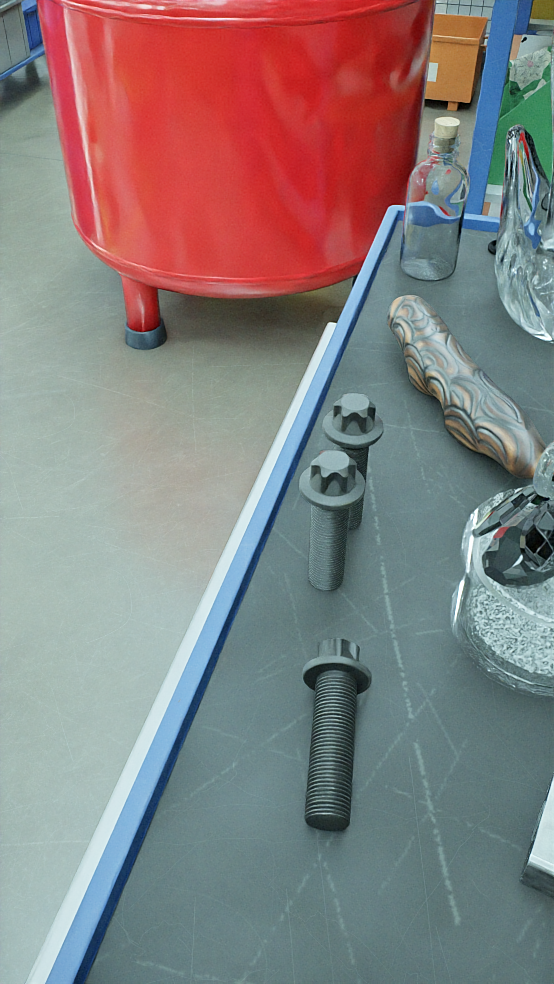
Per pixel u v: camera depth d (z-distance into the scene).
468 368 0.454
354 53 1.679
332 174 1.823
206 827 0.299
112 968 0.266
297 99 1.689
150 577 1.639
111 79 1.714
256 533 0.395
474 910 0.279
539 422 0.469
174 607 1.585
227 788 0.310
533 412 0.476
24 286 2.462
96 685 1.458
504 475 0.437
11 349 2.221
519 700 0.338
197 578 1.638
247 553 0.385
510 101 1.727
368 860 0.291
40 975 0.332
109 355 2.200
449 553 0.396
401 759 0.319
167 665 1.489
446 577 0.385
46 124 3.417
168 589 1.617
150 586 1.623
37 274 2.514
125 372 2.144
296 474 0.437
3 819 1.283
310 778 0.299
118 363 2.174
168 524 1.746
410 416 0.473
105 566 1.660
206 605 0.469
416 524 0.410
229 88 1.657
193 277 1.944
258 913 0.278
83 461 1.891
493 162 1.625
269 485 0.419
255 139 1.725
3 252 2.615
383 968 0.266
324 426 0.372
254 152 1.743
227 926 0.275
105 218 1.963
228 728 0.328
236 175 1.773
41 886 1.210
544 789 0.310
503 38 1.411
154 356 2.197
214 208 1.824
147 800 0.299
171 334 2.274
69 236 2.695
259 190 1.798
